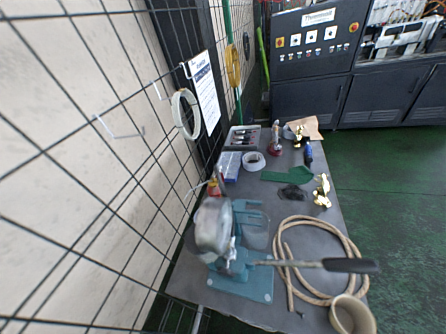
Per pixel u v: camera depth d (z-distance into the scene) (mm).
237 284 484
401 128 2006
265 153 914
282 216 625
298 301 441
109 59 822
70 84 672
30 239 575
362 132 2096
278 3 2867
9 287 532
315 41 1596
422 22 1462
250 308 450
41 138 594
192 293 503
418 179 1486
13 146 531
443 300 932
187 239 395
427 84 1608
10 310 535
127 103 933
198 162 1839
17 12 528
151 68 1102
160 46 1183
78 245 718
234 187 779
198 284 517
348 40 1534
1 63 501
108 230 849
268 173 797
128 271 981
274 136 819
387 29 1544
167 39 1146
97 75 770
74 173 696
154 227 1183
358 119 1982
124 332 970
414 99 1789
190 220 1660
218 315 1082
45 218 612
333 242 526
